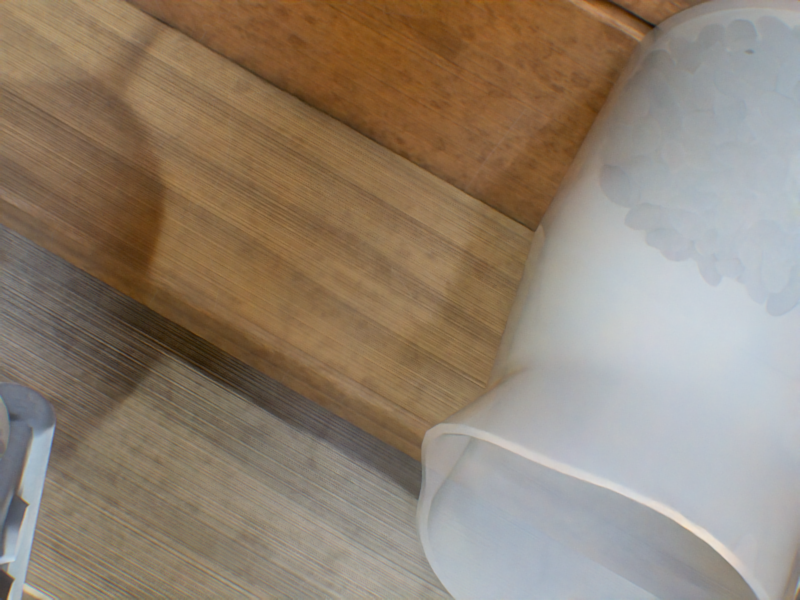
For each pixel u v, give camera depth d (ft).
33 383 1.794
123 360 1.836
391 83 1.799
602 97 1.687
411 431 1.698
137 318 1.866
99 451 1.775
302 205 1.788
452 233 1.822
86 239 1.701
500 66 1.715
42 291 1.852
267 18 1.807
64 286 1.862
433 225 1.821
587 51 1.652
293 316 1.717
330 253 1.767
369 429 1.727
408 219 1.816
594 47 1.645
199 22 1.856
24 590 1.684
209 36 1.866
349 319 1.733
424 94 1.790
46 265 1.869
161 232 1.725
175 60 1.840
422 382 1.718
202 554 1.748
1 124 1.739
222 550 1.756
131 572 1.718
